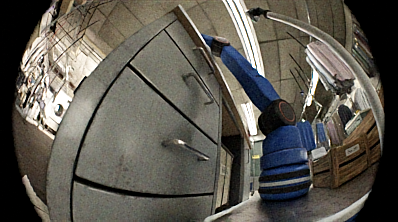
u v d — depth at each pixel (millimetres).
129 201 128
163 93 245
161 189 191
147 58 212
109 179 114
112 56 140
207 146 390
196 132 342
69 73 2687
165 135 232
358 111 366
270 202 242
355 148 97
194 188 282
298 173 228
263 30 1592
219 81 649
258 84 454
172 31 307
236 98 3476
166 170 214
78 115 92
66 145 71
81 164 84
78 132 90
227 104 781
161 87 242
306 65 1857
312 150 1575
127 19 1536
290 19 241
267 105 448
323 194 126
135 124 174
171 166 229
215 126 485
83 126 98
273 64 2201
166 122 241
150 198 164
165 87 254
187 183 262
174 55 301
